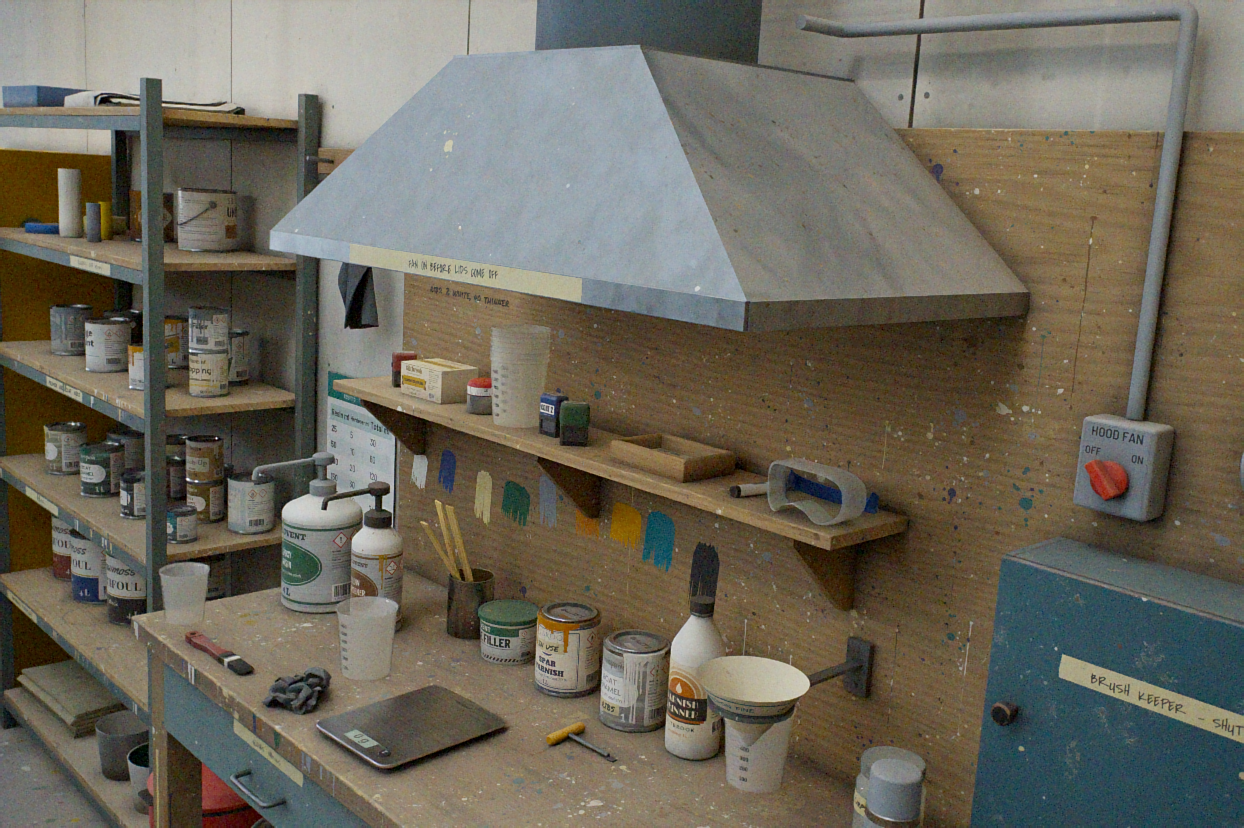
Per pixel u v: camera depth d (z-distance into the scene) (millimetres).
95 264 2836
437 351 2512
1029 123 1540
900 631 1718
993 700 1455
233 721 2050
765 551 1892
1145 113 1432
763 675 1661
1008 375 1562
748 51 1605
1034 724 1418
